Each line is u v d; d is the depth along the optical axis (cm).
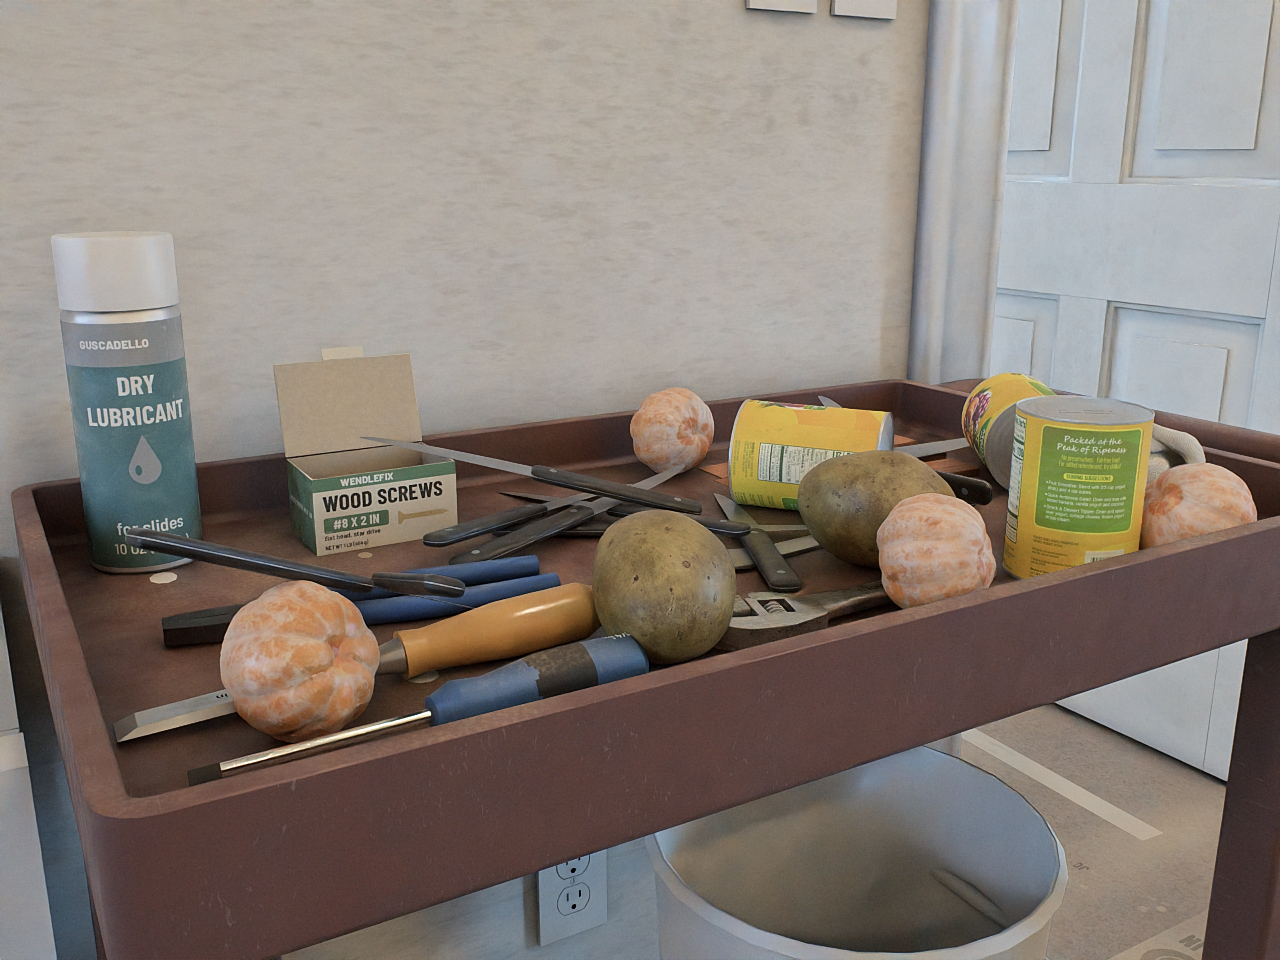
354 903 42.0
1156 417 97.0
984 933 97.2
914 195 110.8
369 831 41.7
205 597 67.0
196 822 38.3
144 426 68.7
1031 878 90.4
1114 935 162.4
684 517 58.3
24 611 79.3
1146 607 62.3
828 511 69.6
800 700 51.0
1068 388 216.4
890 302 112.2
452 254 89.0
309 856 40.7
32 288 75.3
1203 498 67.3
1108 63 200.5
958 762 98.1
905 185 110.0
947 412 105.6
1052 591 58.0
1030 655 58.3
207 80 77.7
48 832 83.4
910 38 106.4
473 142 87.9
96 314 66.6
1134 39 195.9
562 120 91.1
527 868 45.5
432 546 70.4
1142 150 198.6
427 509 77.0
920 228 111.3
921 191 110.6
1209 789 199.9
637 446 91.2
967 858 98.3
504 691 50.5
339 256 84.7
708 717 48.5
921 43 107.2
